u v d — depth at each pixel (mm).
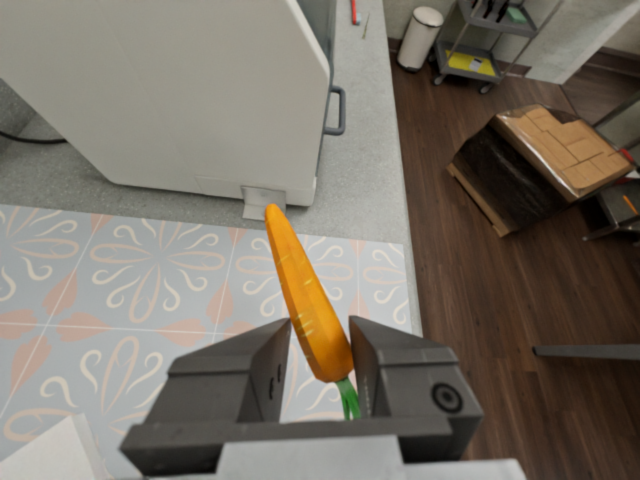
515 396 1158
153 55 179
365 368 100
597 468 1082
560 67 2363
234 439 56
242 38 167
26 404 231
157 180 316
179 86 200
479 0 1608
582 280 1503
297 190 324
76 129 245
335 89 360
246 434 57
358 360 121
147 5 153
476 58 2116
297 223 359
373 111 491
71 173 338
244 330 286
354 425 58
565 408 1169
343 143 441
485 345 1239
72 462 209
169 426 59
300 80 192
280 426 58
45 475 203
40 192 320
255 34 165
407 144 1779
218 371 73
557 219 1690
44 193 320
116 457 226
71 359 251
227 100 210
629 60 2740
